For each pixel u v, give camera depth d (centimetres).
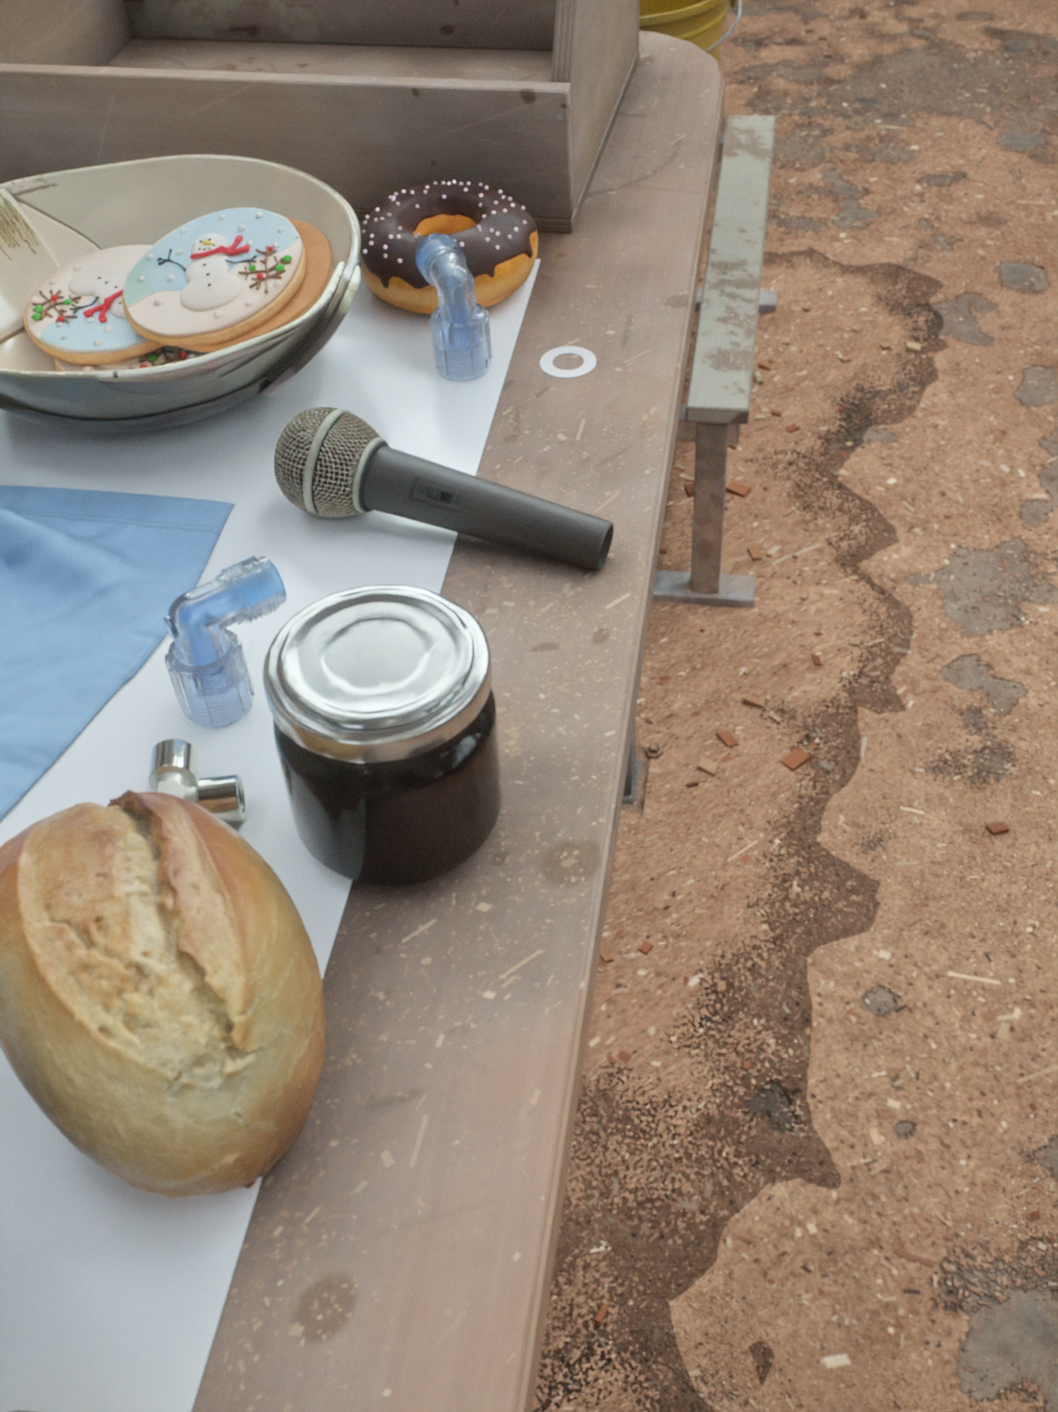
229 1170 41.4
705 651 166.9
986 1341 112.6
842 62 285.4
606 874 52.9
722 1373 112.0
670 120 95.6
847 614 171.1
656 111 96.7
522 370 75.3
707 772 153.6
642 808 151.3
